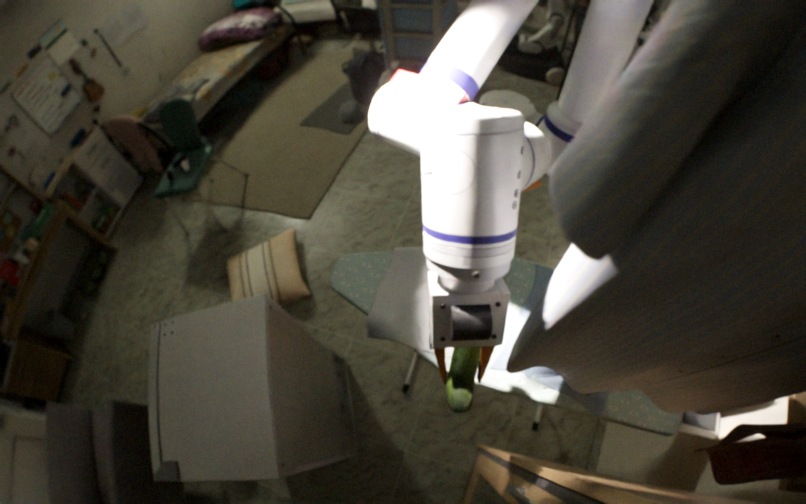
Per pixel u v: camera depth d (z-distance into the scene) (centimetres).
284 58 234.2
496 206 28.0
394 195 190.7
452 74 34.3
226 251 181.5
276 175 197.8
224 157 207.0
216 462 67.7
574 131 65.0
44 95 76.6
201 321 78.1
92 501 87.1
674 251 17.1
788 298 14.7
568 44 251.8
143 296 173.9
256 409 71.8
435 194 28.6
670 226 15.7
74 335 165.7
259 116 220.6
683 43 6.7
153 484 95.6
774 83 6.2
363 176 195.6
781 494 40.3
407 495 144.4
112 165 161.9
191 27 174.6
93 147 135.6
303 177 196.2
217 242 183.8
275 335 83.3
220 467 67.4
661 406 54.0
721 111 10.0
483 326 36.0
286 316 93.4
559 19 174.9
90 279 167.8
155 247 185.1
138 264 181.5
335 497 143.5
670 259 17.9
